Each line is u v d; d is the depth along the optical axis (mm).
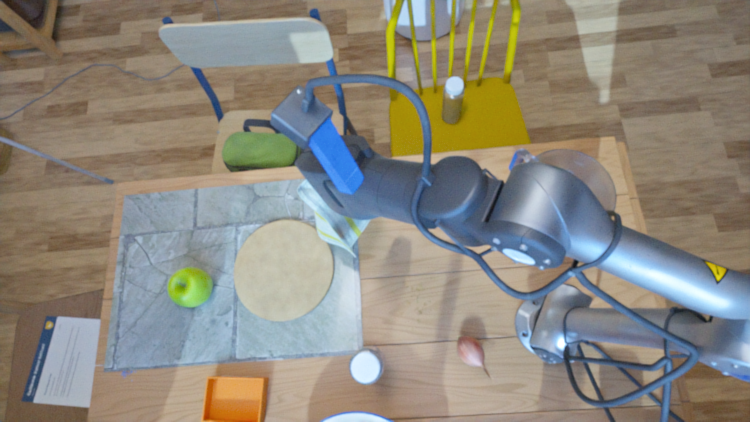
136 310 924
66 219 1839
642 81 1796
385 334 869
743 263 1561
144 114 1956
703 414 1438
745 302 347
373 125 1844
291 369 866
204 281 877
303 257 917
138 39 2080
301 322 888
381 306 886
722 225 1604
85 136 1949
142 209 991
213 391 863
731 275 354
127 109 1972
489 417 811
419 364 848
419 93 1354
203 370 880
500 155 958
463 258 900
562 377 820
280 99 1919
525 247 356
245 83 1959
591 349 830
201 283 869
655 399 790
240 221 962
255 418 842
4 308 1218
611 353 825
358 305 888
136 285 940
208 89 1310
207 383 843
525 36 1905
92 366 1207
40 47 2000
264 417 841
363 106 1874
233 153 1172
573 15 1914
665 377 457
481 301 872
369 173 492
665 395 499
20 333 1252
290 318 883
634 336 541
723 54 1799
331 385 851
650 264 357
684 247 1593
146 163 1884
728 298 348
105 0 2166
